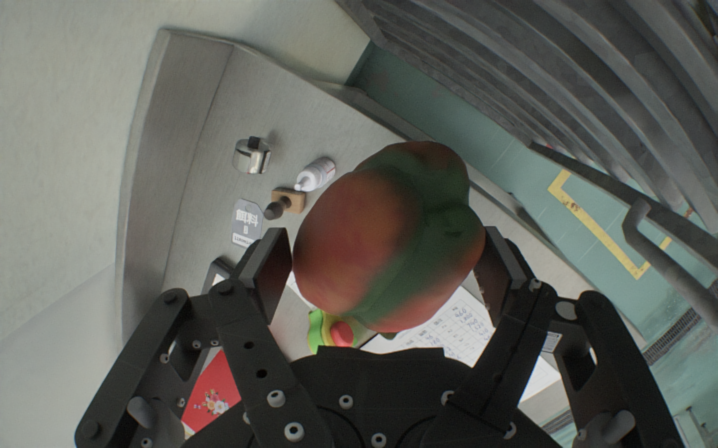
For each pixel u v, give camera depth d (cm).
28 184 19.8
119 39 20.7
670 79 12.9
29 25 12.1
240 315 8.2
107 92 23.4
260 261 10.6
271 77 34.7
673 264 18.7
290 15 43.5
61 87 18.2
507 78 39.3
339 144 36.1
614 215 98.0
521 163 103.7
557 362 8.0
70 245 29.4
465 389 5.2
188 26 27.4
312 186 32.4
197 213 46.5
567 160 59.1
